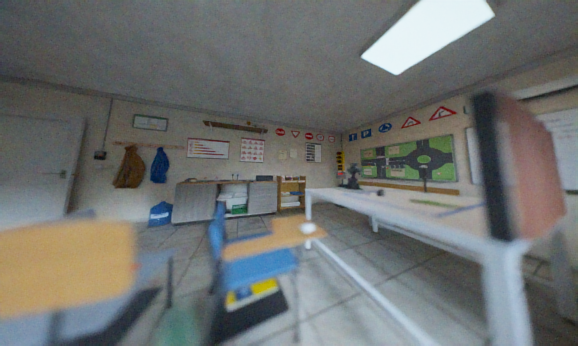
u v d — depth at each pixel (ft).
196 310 2.371
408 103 6.638
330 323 2.202
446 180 5.697
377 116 8.228
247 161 8.494
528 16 2.920
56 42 3.705
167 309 2.380
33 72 4.892
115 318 1.874
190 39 3.558
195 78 5.073
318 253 4.085
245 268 2.027
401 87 5.408
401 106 6.947
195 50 3.884
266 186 7.473
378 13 2.910
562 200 1.963
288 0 2.713
